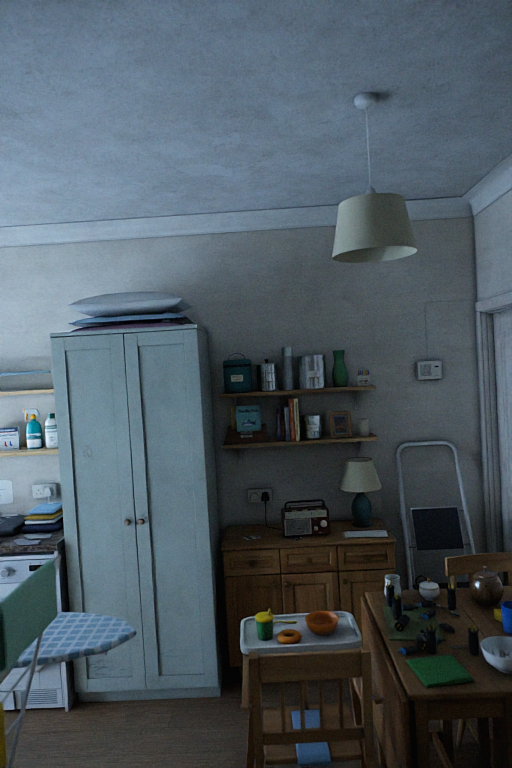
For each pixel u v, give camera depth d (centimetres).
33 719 299.7
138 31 156.8
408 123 228.8
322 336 353.0
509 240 299.7
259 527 348.7
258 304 353.4
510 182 292.0
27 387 359.2
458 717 178.2
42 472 360.7
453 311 350.2
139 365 301.5
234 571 315.2
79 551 305.8
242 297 353.5
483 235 334.2
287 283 352.5
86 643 188.9
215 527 334.7
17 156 239.4
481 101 212.7
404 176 295.3
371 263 350.6
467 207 345.9
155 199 309.9
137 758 264.6
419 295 350.5
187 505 303.3
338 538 317.9
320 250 351.2
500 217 309.3
